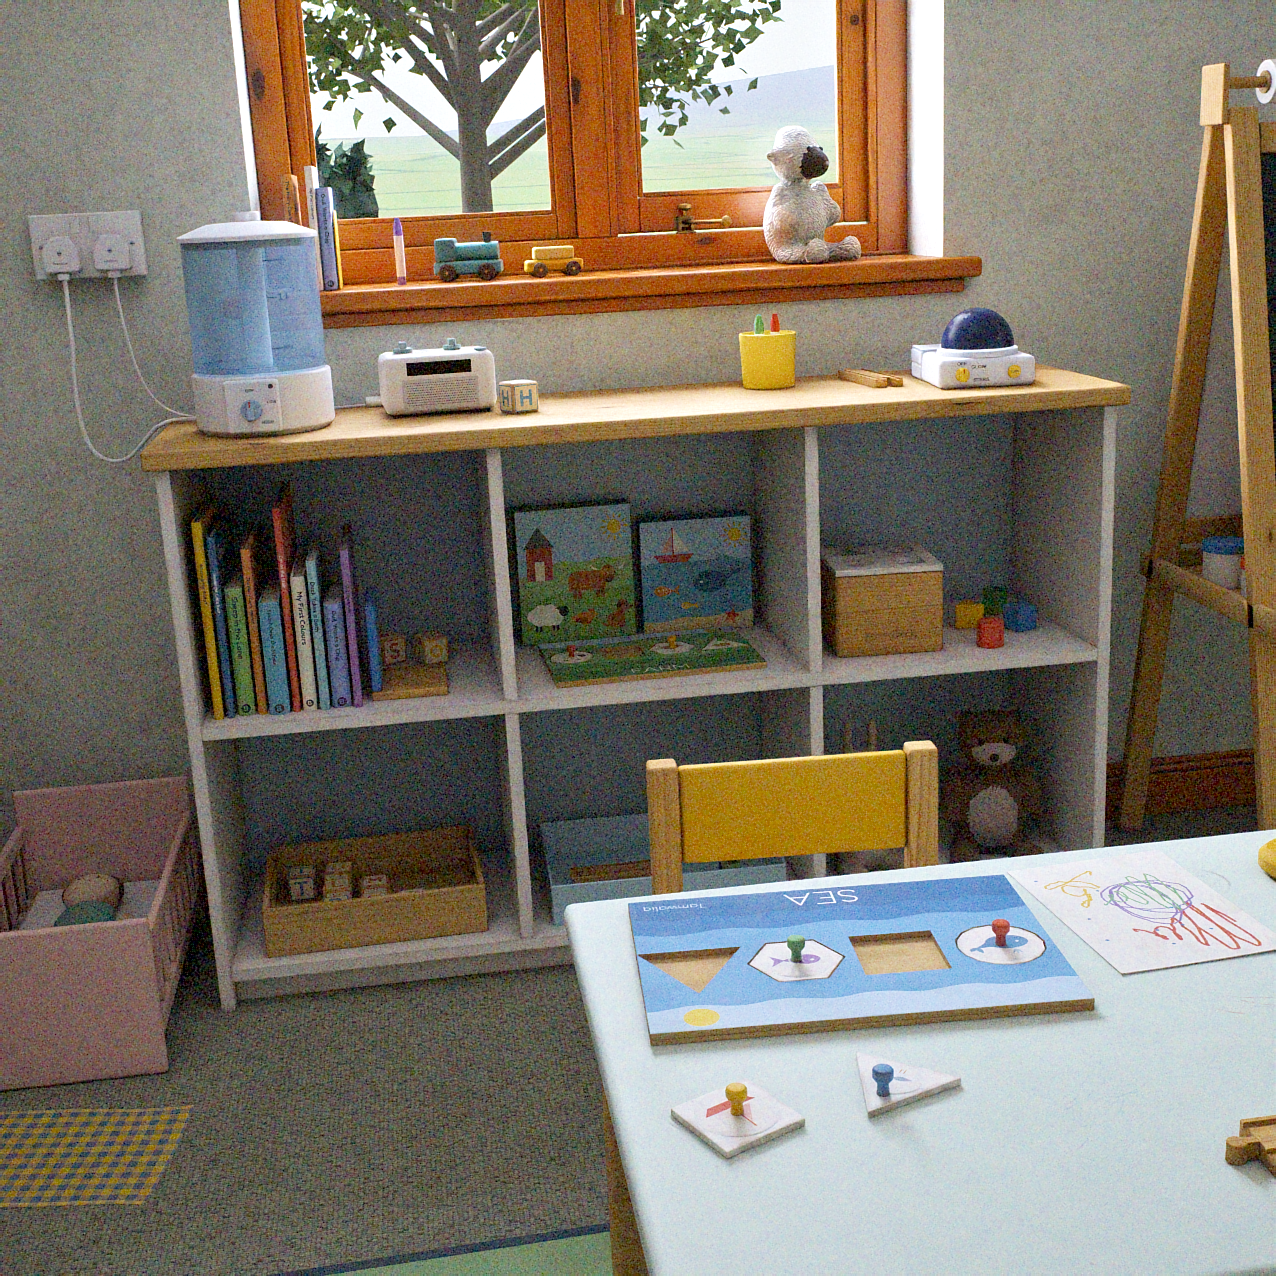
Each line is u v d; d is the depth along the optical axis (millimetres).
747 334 2289
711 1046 1029
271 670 2085
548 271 2388
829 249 2448
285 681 2095
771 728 2440
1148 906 1192
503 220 2482
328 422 2089
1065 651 2212
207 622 2059
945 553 2490
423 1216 1706
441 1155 1813
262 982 2192
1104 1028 1027
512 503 2372
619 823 2460
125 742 2410
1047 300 2447
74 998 1972
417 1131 1863
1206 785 2673
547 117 2457
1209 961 1107
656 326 2371
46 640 2355
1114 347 2480
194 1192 1767
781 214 2390
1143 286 2463
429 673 2212
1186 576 2302
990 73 2350
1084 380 2184
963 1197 864
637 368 2382
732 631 2359
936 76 2370
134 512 2328
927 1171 888
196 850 2396
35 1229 1716
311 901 2334
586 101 2441
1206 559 2321
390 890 2358
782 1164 901
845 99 2513
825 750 2543
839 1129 931
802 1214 856
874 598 2211
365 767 2440
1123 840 2576
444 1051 2036
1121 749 2653
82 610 2352
